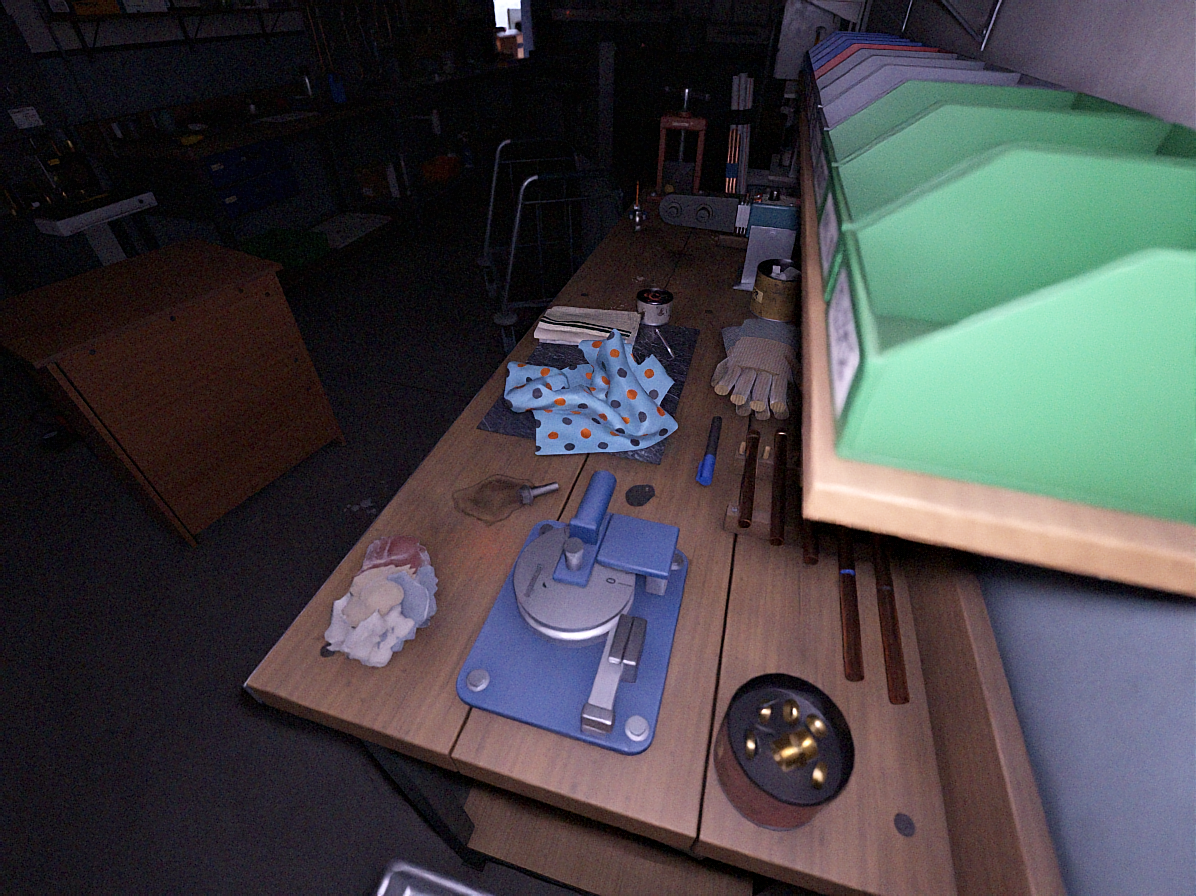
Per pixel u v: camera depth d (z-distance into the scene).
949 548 0.473
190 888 1.023
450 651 0.487
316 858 1.068
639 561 0.497
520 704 0.441
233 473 1.686
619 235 1.332
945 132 0.332
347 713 0.443
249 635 1.444
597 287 1.093
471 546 0.580
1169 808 0.244
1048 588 0.365
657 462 0.685
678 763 0.417
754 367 0.779
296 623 0.505
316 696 0.453
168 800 1.138
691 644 0.495
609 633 0.479
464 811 0.892
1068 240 0.235
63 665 1.364
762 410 0.749
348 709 0.445
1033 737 0.349
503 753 0.421
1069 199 0.225
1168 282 0.133
